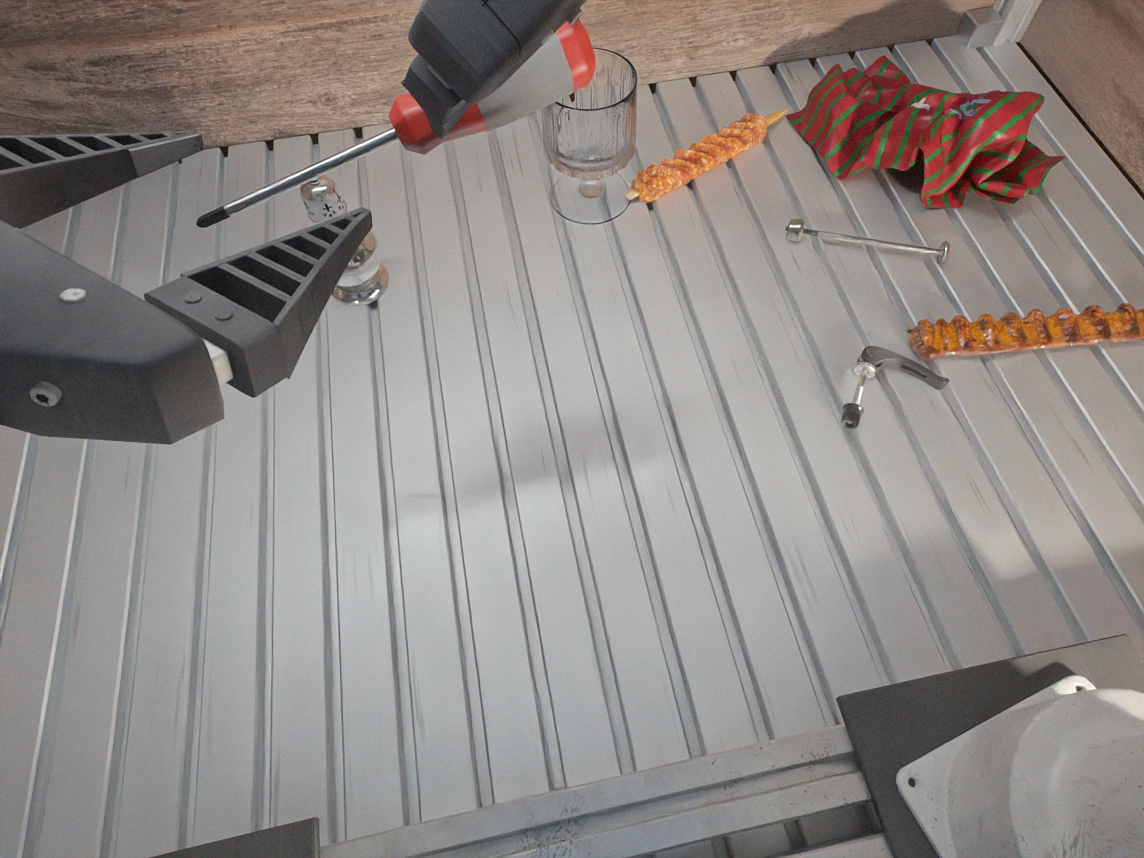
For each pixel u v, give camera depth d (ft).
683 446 1.821
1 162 0.844
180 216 2.241
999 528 1.699
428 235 2.186
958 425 1.838
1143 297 2.020
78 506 1.778
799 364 1.934
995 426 1.831
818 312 2.017
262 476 1.808
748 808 1.310
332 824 1.441
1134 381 1.888
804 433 1.832
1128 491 1.761
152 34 2.063
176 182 2.358
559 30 1.099
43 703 1.551
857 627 1.593
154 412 0.621
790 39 2.484
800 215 2.251
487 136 2.400
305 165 2.344
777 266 2.123
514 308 2.045
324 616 1.630
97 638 1.614
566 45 1.099
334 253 0.792
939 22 2.552
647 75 2.487
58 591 1.668
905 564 1.701
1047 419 1.838
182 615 1.635
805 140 2.358
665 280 2.084
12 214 0.822
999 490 1.773
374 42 2.203
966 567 1.655
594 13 2.264
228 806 1.447
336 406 1.896
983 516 1.715
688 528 1.713
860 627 1.597
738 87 2.555
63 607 1.659
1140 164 2.206
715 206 2.223
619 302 2.048
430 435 1.849
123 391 0.605
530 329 2.056
